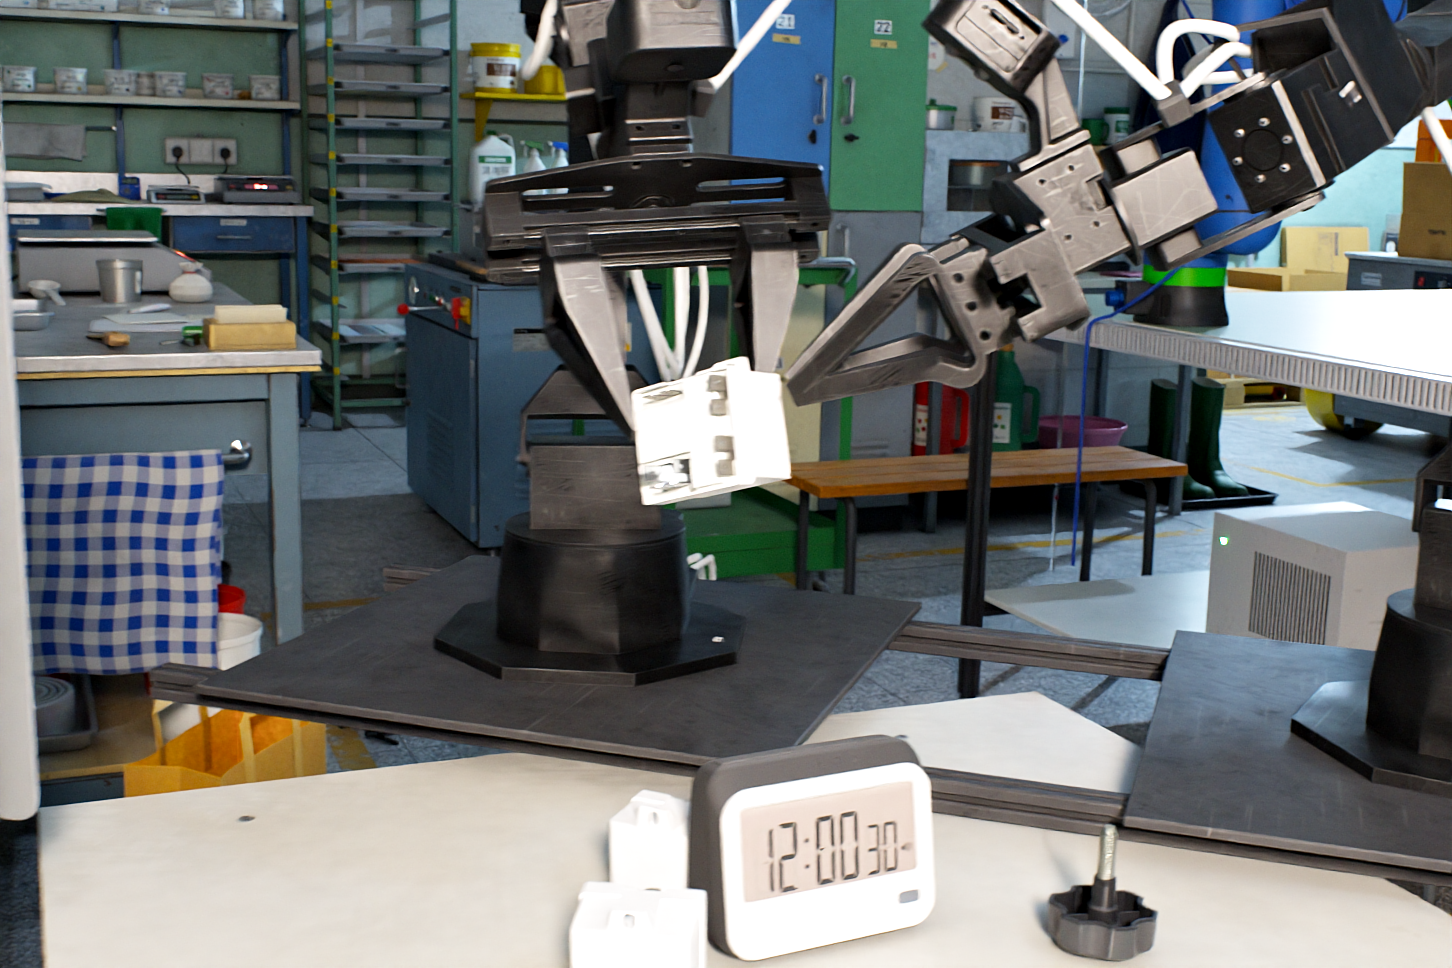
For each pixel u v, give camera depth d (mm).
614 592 1098
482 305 4264
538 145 7084
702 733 985
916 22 4663
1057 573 4504
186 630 2279
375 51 6276
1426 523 983
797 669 1112
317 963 753
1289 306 3197
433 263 4951
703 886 765
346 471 5675
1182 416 5223
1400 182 9080
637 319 4432
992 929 802
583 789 966
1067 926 770
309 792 951
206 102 6407
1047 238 601
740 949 753
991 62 639
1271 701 1069
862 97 4642
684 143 722
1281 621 2892
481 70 6884
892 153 4709
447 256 4854
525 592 1114
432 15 6949
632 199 737
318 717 1062
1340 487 5813
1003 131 4992
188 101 6382
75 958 752
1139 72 650
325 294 6643
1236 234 662
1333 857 875
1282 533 2878
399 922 795
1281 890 853
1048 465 3669
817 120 4589
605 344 692
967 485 3507
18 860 2563
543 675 1070
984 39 640
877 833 787
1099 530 5043
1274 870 877
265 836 890
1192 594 3403
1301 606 2844
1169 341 2667
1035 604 3297
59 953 757
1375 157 8982
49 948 761
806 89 4573
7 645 723
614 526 1138
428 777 978
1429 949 792
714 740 973
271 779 2232
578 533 1123
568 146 1125
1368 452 6545
